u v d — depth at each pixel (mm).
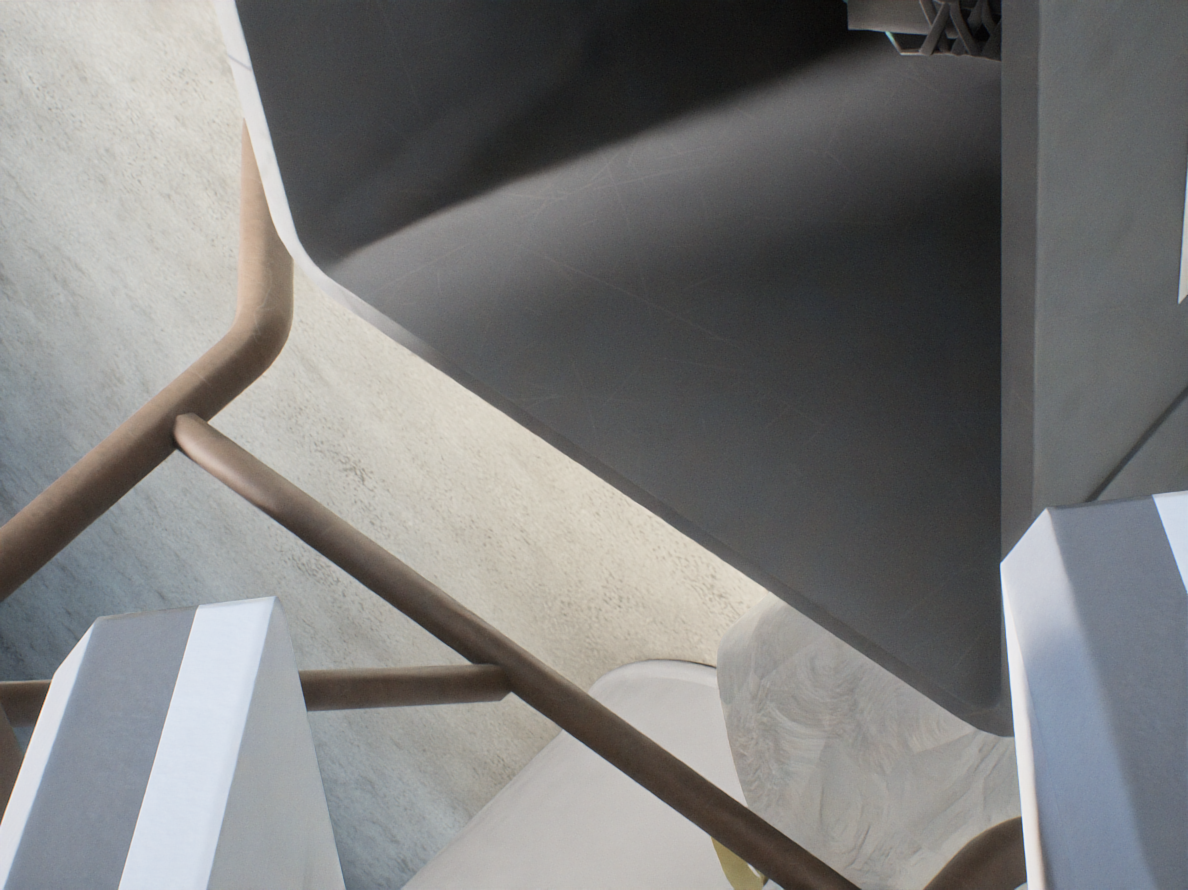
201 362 1450
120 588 3014
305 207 1364
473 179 1397
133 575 2957
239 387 1453
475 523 2287
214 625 125
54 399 2776
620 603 2198
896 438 1290
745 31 1426
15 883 108
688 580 2094
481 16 1383
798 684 1471
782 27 1425
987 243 1341
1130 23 978
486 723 2550
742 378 1317
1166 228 1085
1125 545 120
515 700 2469
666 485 1292
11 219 2548
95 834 111
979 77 1393
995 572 1248
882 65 1404
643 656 2232
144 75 2171
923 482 1277
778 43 1419
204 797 112
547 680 1331
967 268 1335
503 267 1367
